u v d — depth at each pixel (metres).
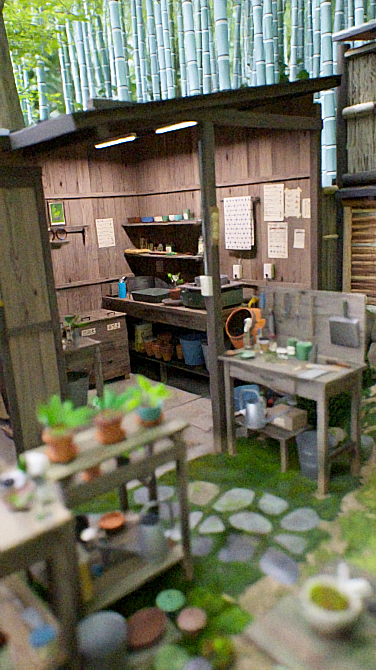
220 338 3.513
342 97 4.044
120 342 5.332
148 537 2.376
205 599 2.286
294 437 3.365
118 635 2.036
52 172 5.178
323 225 4.197
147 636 2.072
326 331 3.304
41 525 1.680
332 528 2.774
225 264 5.012
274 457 3.576
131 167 5.762
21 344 3.503
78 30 9.887
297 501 3.022
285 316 3.498
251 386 4.595
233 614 2.203
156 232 5.735
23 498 1.845
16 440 3.564
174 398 4.815
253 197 4.500
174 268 5.620
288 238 4.380
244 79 14.976
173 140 5.233
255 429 3.480
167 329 5.934
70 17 7.073
